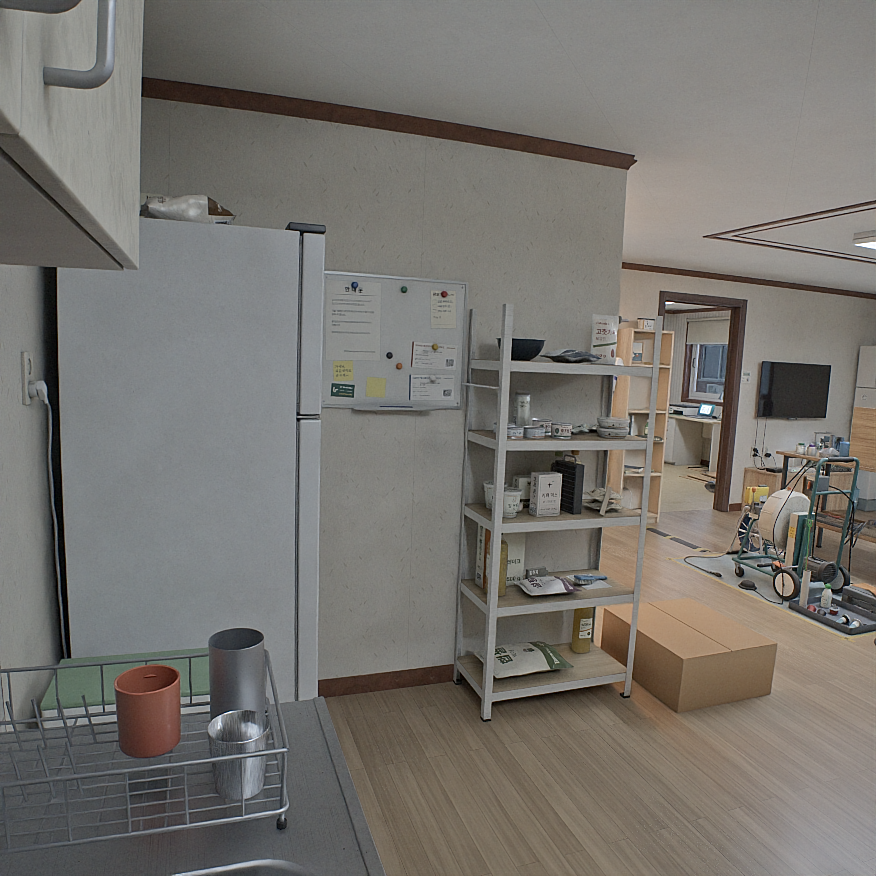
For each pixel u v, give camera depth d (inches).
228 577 70.42
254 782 29.48
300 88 86.31
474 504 107.85
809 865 70.58
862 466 171.42
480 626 113.03
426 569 108.18
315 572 73.59
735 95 81.57
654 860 71.57
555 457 113.40
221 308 66.51
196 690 57.46
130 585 67.13
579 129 97.82
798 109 84.33
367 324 99.01
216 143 88.89
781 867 70.36
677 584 167.42
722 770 88.77
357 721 98.56
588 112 90.79
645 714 103.46
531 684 102.74
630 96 84.31
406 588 107.45
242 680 34.61
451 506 108.13
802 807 80.78
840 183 116.04
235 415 68.42
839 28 62.84
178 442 66.88
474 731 97.19
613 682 107.25
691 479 326.83
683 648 106.72
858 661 124.02
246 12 66.24
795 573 155.51
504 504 99.01
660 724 100.55
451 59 76.19
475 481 108.96
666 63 74.06
